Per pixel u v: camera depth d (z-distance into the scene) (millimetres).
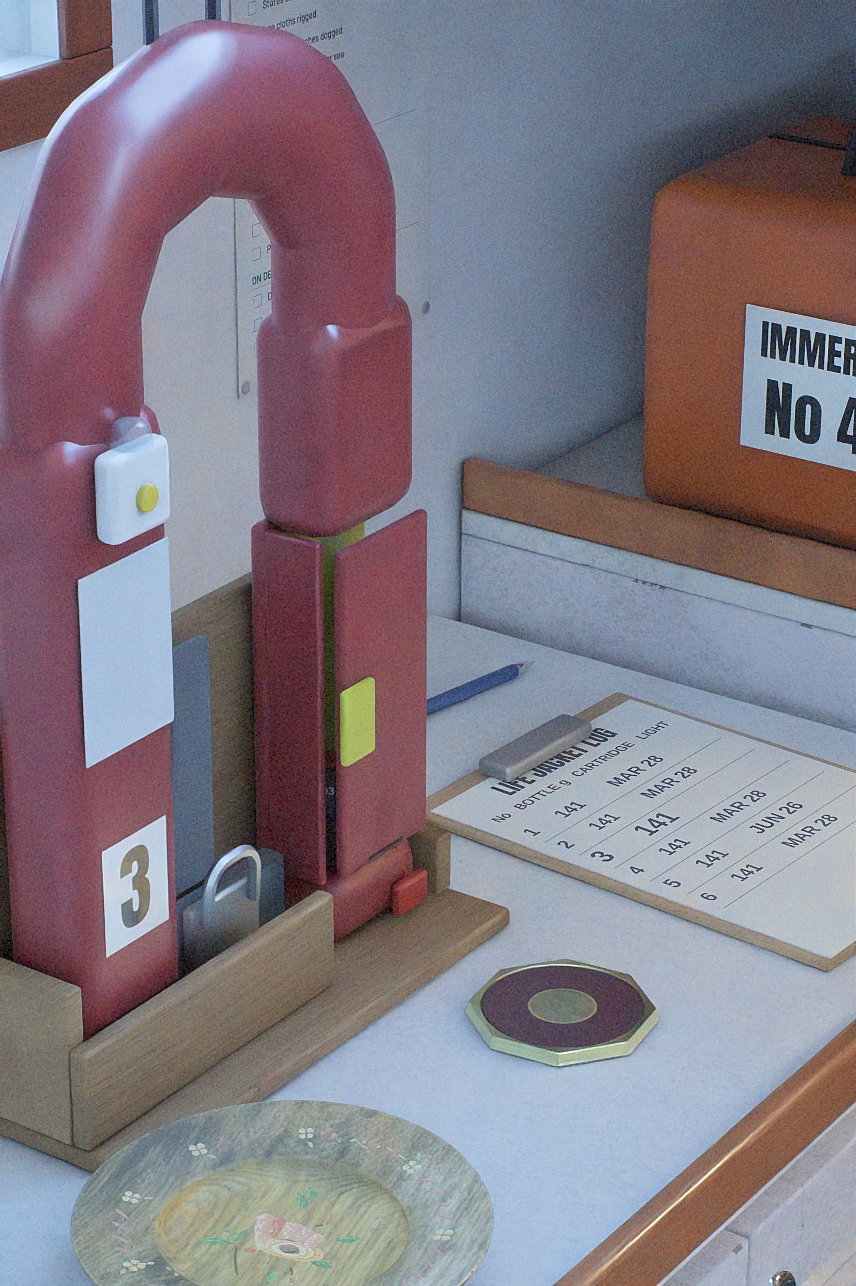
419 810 1880
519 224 2301
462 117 2209
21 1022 1659
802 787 2061
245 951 1740
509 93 2250
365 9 2085
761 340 2203
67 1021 1641
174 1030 1700
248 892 1804
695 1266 1677
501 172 2266
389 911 1897
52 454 1549
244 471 2099
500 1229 1627
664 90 2422
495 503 2299
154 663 1638
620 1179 1668
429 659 2251
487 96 2228
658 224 2227
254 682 1811
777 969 1864
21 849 1645
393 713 1831
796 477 2233
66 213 1528
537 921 1914
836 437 2195
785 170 2241
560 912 1924
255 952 1746
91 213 1534
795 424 2210
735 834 2002
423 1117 1721
